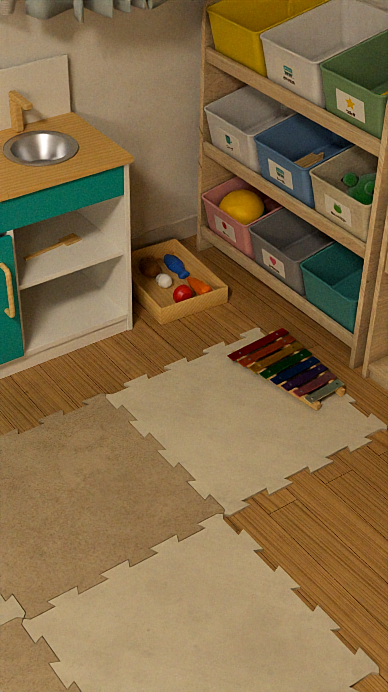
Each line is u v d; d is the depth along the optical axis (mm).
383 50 2255
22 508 2068
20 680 1754
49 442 2221
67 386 2383
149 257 2793
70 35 2362
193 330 2563
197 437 2243
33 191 2158
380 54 2256
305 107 2263
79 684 1750
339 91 2151
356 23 2393
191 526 2038
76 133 2346
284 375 2383
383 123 2098
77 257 2391
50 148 2338
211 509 2075
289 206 2442
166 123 2663
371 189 2261
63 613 1866
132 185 2703
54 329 2464
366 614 1887
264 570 1954
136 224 2783
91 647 1810
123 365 2448
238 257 2699
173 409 2314
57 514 2057
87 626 1845
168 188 2783
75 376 2412
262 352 2450
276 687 1753
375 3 2414
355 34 2413
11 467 2159
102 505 2078
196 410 2313
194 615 1868
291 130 2507
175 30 2528
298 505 2100
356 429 2273
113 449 2208
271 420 2292
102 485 2123
